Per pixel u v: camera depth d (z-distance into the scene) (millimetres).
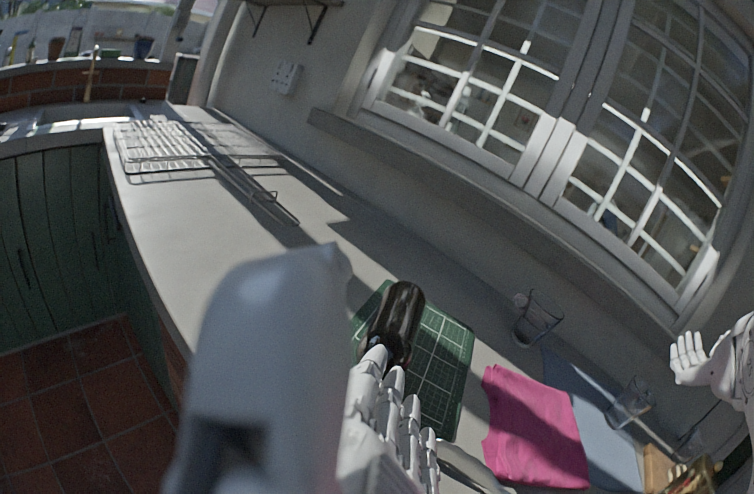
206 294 298
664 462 220
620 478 217
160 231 344
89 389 632
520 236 556
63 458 341
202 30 4074
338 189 781
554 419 308
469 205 607
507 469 217
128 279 671
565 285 552
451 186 621
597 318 513
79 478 333
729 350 98
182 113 911
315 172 834
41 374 501
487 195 608
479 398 322
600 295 471
